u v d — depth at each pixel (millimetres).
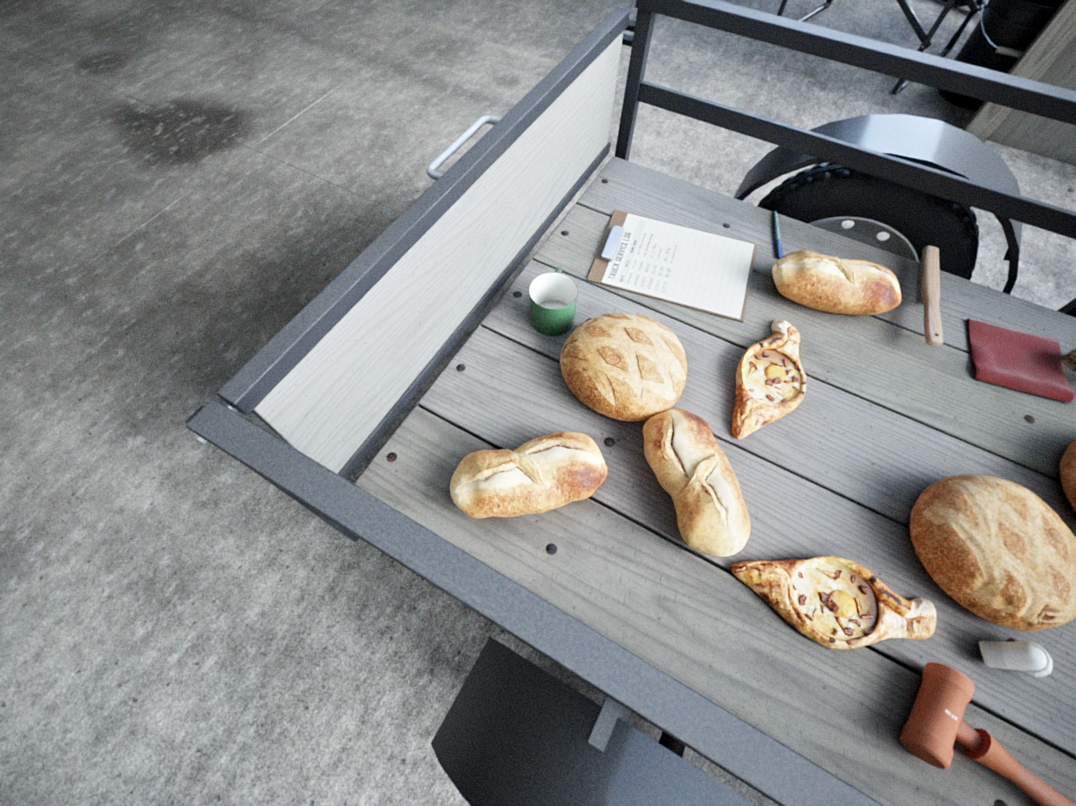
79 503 1168
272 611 1056
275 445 441
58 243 1589
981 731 596
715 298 959
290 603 1065
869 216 1066
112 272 1531
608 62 952
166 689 983
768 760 331
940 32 2357
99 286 1502
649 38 971
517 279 984
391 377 754
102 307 1461
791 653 658
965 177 907
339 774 919
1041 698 635
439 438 808
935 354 905
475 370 875
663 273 990
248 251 1583
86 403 1301
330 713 967
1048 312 958
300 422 609
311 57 2171
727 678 642
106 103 1978
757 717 621
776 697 632
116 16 2331
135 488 1188
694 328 928
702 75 2139
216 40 2233
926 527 692
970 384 873
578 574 705
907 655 658
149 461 1222
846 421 833
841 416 838
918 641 667
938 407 849
